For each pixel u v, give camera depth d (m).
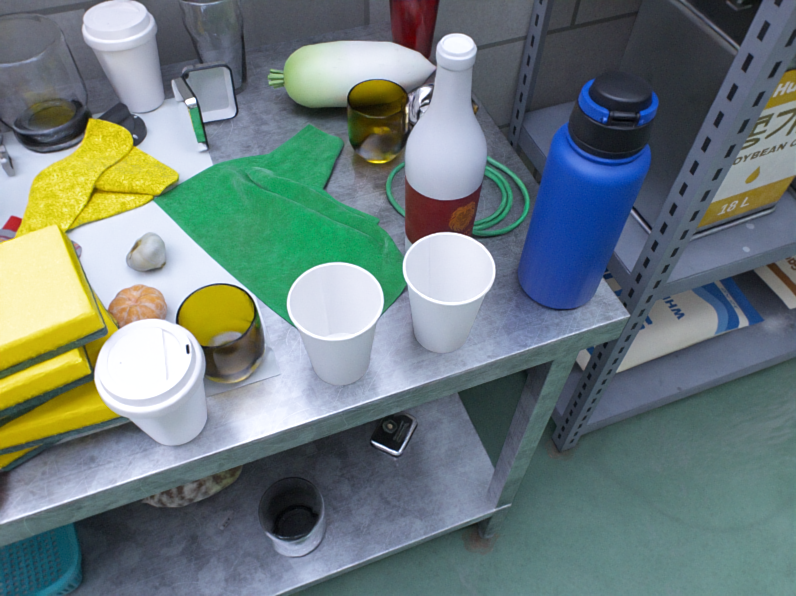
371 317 0.691
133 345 0.586
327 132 0.942
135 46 0.866
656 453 1.636
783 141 1.048
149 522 1.309
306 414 0.692
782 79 0.920
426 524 1.316
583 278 0.727
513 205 0.867
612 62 1.380
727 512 1.556
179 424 0.621
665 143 1.080
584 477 1.598
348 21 1.092
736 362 1.665
